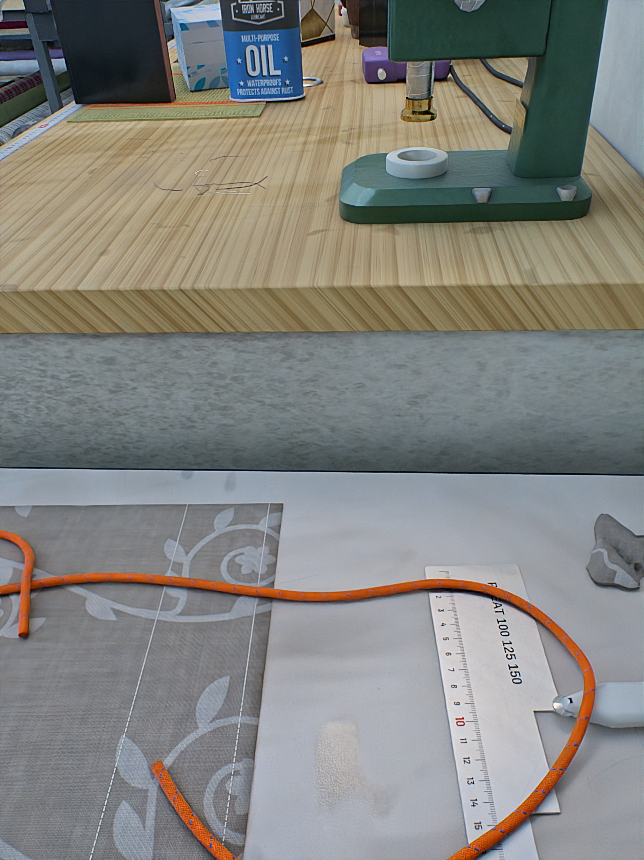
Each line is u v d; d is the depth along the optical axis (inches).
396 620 15.73
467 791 12.56
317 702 14.19
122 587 16.85
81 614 16.24
